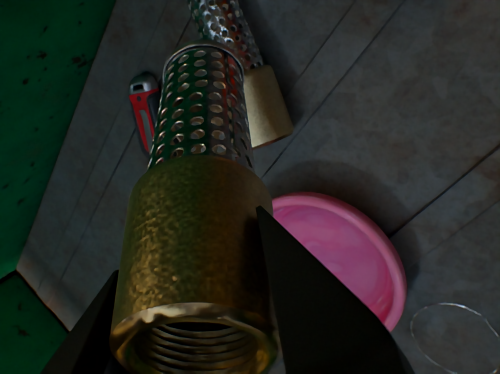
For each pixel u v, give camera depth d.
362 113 0.337
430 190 0.329
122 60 0.449
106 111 0.486
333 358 0.082
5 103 0.414
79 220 0.574
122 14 0.430
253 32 0.363
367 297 0.373
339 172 0.363
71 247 0.604
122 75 0.456
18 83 0.408
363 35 0.316
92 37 0.439
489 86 0.288
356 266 0.369
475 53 0.286
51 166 0.561
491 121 0.293
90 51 0.453
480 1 0.276
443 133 0.311
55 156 0.551
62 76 0.448
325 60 0.336
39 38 0.387
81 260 0.607
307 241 0.387
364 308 0.087
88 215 0.560
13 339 0.650
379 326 0.083
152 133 0.430
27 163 0.515
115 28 0.440
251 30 0.364
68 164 0.553
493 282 0.326
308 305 0.095
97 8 0.415
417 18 0.297
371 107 0.332
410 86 0.313
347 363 0.077
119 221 0.536
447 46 0.293
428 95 0.309
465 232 0.325
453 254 0.335
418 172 0.329
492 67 0.283
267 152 0.390
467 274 0.334
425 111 0.313
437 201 0.326
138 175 0.492
